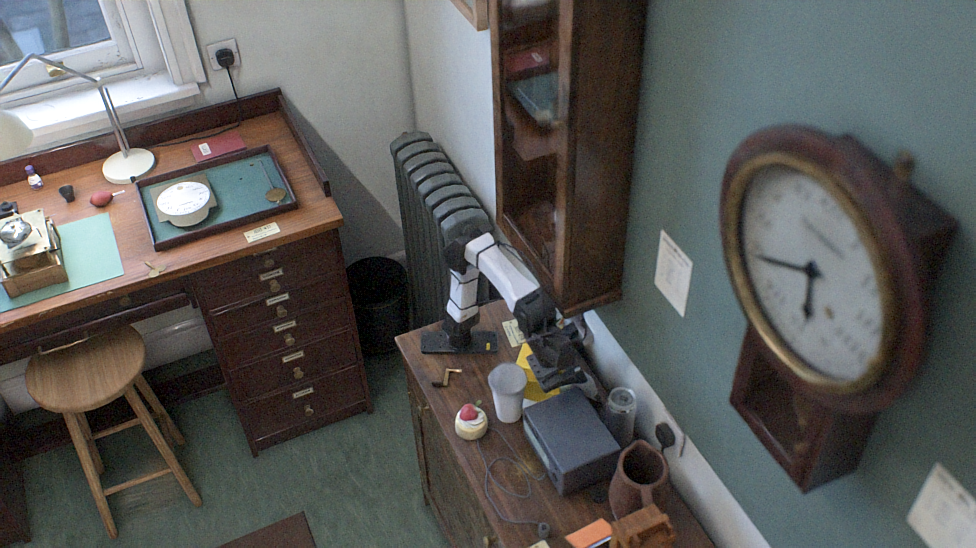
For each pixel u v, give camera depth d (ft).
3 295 7.984
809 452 4.543
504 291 6.733
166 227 8.533
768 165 3.939
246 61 9.465
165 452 9.368
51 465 10.483
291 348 9.633
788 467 4.771
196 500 9.932
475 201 9.043
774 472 5.612
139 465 10.454
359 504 10.029
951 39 3.401
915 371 3.578
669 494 6.709
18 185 9.064
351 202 11.210
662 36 5.216
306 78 9.882
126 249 8.369
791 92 4.338
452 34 8.674
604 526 6.769
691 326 6.004
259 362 9.564
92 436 9.866
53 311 7.904
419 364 7.974
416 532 9.775
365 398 10.650
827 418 4.320
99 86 8.506
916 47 3.564
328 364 10.024
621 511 6.646
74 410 8.369
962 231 3.646
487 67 8.104
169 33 8.886
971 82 3.380
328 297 9.397
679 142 5.413
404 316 11.279
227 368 9.426
